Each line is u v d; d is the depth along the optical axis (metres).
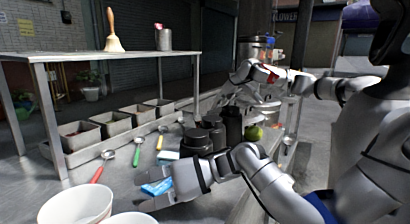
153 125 0.879
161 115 0.955
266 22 2.579
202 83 6.966
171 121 0.980
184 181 0.425
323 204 0.305
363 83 0.484
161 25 1.051
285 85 0.653
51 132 0.519
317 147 2.647
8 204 0.480
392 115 0.309
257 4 2.483
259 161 0.381
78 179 0.569
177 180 0.428
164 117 0.932
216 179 0.418
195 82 1.056
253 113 1.230
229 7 9.638
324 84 0.583
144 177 0.461
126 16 5.350
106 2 4.836
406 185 0.252
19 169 0.612
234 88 0.728
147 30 6.017
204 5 7.942
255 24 2.554
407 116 0.269
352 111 0.391
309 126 3.347
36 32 3.846
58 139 0.536
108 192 0.418
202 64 8.901
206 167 0.429
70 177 0.577
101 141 0.714
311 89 0.638
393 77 0.358
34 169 0.612
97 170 0.587
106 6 4.854
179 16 7.090
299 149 2.589
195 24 7.993
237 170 0.409
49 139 0.527
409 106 0.302
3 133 2.912
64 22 4.189
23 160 0.658
